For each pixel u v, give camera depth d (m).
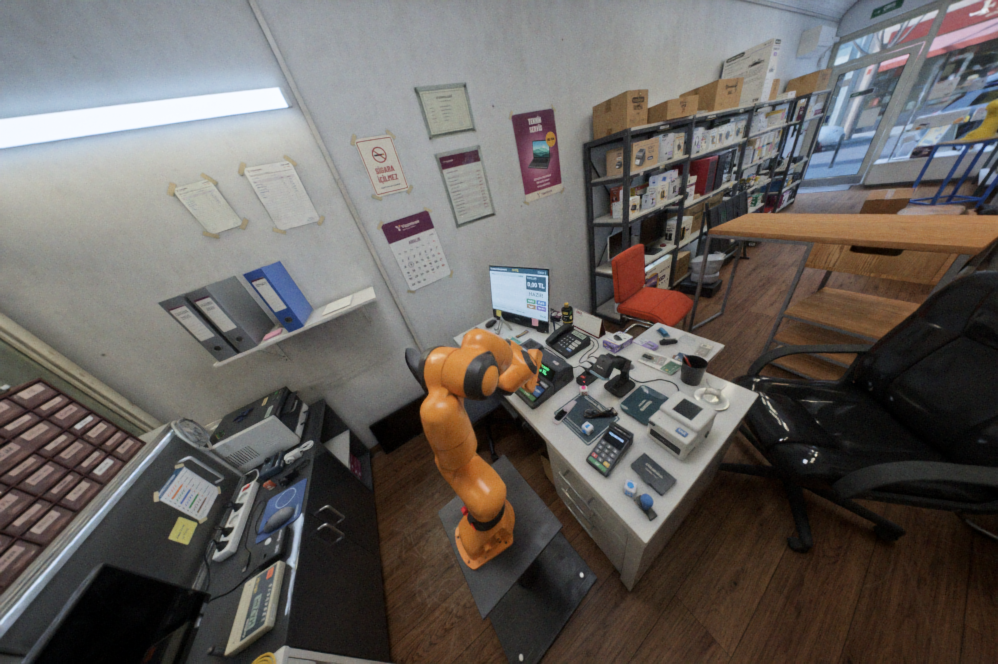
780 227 1.477
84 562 0.583
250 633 0.620
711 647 0.815
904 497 0.698
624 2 1.742
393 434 1.901
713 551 1.015
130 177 0.909
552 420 0.979
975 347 0.683
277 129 1.078
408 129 1.341
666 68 2.180
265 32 0.952
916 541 0.880
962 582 0.778
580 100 1.834
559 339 1.396
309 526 0.911
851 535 0.941
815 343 1.487
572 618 0.958
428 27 1.228
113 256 0.951
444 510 0.879
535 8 1.453
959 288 0.709
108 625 0.498
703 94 2.185
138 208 0.945
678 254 2.838
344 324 1.514
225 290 1.042
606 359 0.900
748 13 2.534
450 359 0.531
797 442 0.853
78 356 0.985
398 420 1.907
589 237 2.355
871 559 0.876
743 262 3.043
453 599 1.095
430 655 0.962
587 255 2.470
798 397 1.010
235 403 1.344
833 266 1.247
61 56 0.752
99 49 0.783
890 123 3.944
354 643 0.821
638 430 0.863
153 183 0.944
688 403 0.773
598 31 1.716
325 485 1.136
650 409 0.917
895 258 1.058
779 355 1.058
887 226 1.170
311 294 1.369
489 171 1.662
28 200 0.807
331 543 0.974
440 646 0.978
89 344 0.991
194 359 1.191
